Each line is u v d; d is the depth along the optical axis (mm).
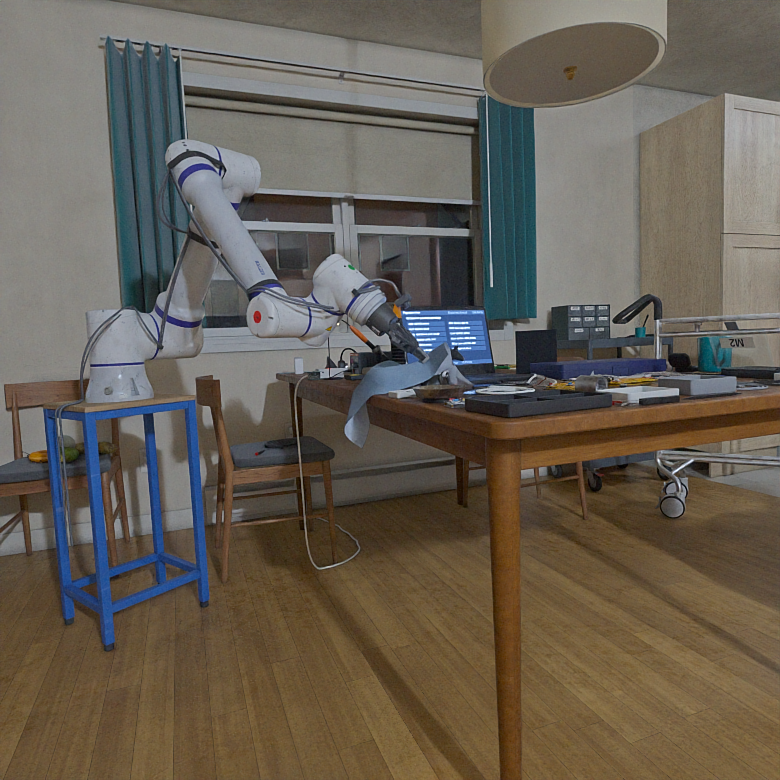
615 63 1263
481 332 1761
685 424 1061
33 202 2423
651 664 1454
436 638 1625
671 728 1217
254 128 2822
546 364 1584
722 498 2849
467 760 1149
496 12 1197
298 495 2621
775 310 3270
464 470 2859
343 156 2991
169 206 2600
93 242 2515
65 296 2490
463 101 3117
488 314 3202
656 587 1890
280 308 1285
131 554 2411
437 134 3181
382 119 3012
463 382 1339
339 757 1173
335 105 2891
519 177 3127
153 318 1817
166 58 2430
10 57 2360
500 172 3051
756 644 1525
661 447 1043
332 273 1334
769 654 1476
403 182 3120
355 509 2929
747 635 1571
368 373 1376
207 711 1340
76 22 2436
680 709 1276
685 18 2810
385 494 3090
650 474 3390
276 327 1283
